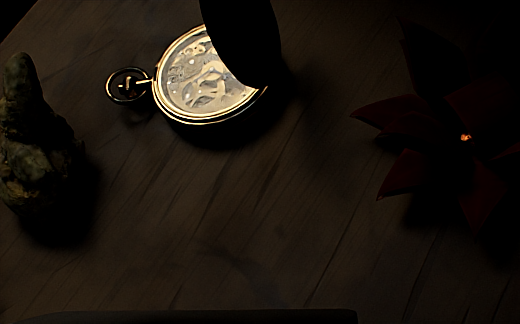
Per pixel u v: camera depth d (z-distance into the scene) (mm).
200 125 305
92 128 331
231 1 283
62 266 303
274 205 291
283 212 289
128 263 296
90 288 295
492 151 275
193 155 311
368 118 284
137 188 311
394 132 255
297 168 296
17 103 298
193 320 130
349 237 277
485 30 274
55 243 309
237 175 301
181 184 306
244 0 292
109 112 333
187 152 312
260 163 301
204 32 327
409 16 315
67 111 339
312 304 269
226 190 300
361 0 326
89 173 320
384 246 272
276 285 276
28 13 375
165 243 296
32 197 298
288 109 309
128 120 328
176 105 313
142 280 291
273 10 335
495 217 266
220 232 292
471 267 261
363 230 277
